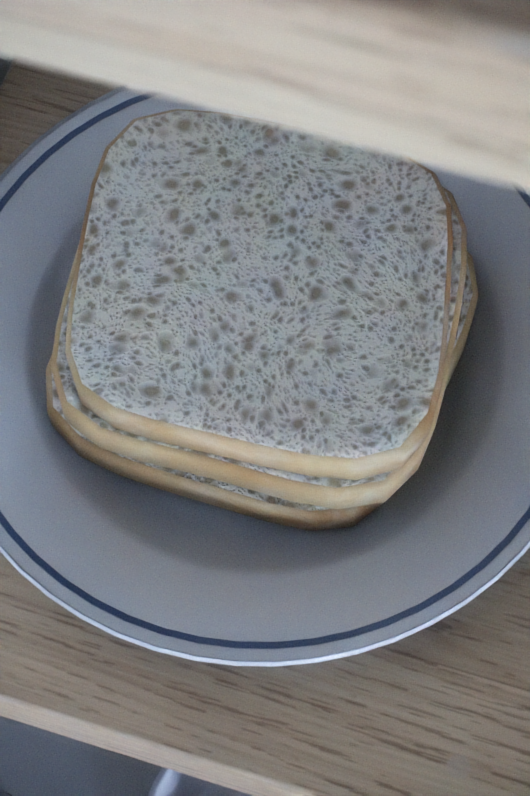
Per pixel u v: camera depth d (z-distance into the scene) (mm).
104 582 438
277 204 445
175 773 593
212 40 152
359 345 427
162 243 440
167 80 160
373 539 447
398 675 445
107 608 433
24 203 488
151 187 448
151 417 419
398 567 440
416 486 458
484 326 476
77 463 459
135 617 432
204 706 442
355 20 143
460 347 462
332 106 155
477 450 456
